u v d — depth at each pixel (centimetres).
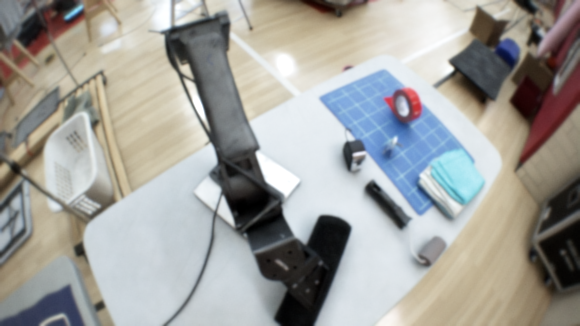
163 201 61.8
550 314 80.4
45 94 196.2
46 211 129.9
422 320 104.6
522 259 113.5
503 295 103.7
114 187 125.8
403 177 65.2
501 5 354.5
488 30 221.5
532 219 127.3
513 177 145.7
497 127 169.7
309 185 64.4
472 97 185.6
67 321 41.2
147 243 55.9
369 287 51.6
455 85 191.8
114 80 195.0
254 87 183.5
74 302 44.7
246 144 33.7
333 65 196.7
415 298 111.4
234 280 52.6
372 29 228.1
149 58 207.5
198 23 31.3
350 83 82.4
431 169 64.4
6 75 245.9
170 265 53.6
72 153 129.2
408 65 201.1
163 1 274.5
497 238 123.8
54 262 49.7
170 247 55.8
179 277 52.3
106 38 238.3
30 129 164.9
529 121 176.2
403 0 274.6
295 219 60.1
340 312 49.0
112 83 193.0
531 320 88.2
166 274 52.4
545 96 158.9
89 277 111.6
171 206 61.2
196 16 243.0
